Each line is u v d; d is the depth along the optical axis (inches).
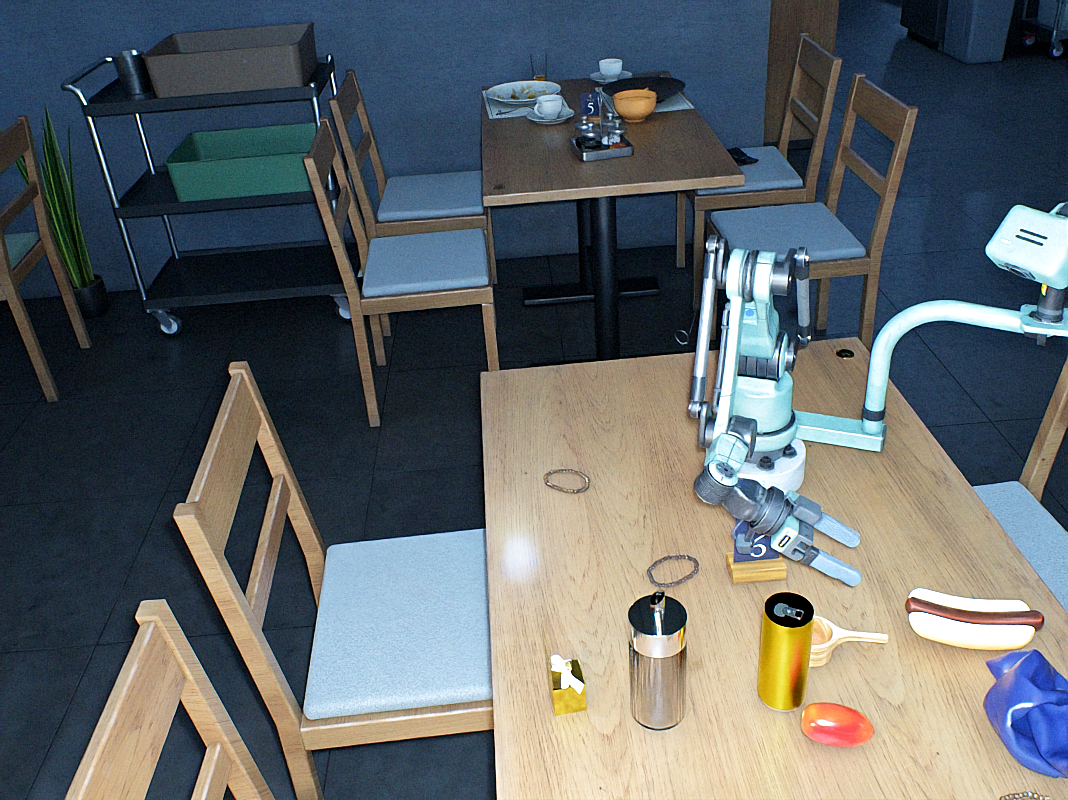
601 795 39.54
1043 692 38.88
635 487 57.01
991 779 38.94
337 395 126.71
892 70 247.42
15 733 82.12
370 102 147.07
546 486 57.68
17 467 117.26
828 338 130.72
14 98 144.18
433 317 144.36
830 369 66.92
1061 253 41.68
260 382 131.08
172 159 135.01
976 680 43.22
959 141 196.46
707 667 44.93
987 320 47.44
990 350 125.11
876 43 273.71
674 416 63.22
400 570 68.82
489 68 145.38
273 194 133.27
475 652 61.64
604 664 45.51
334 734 59.23
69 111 145.54
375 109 147.65
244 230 156.46
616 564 51.39
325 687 60.00
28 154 128.55
